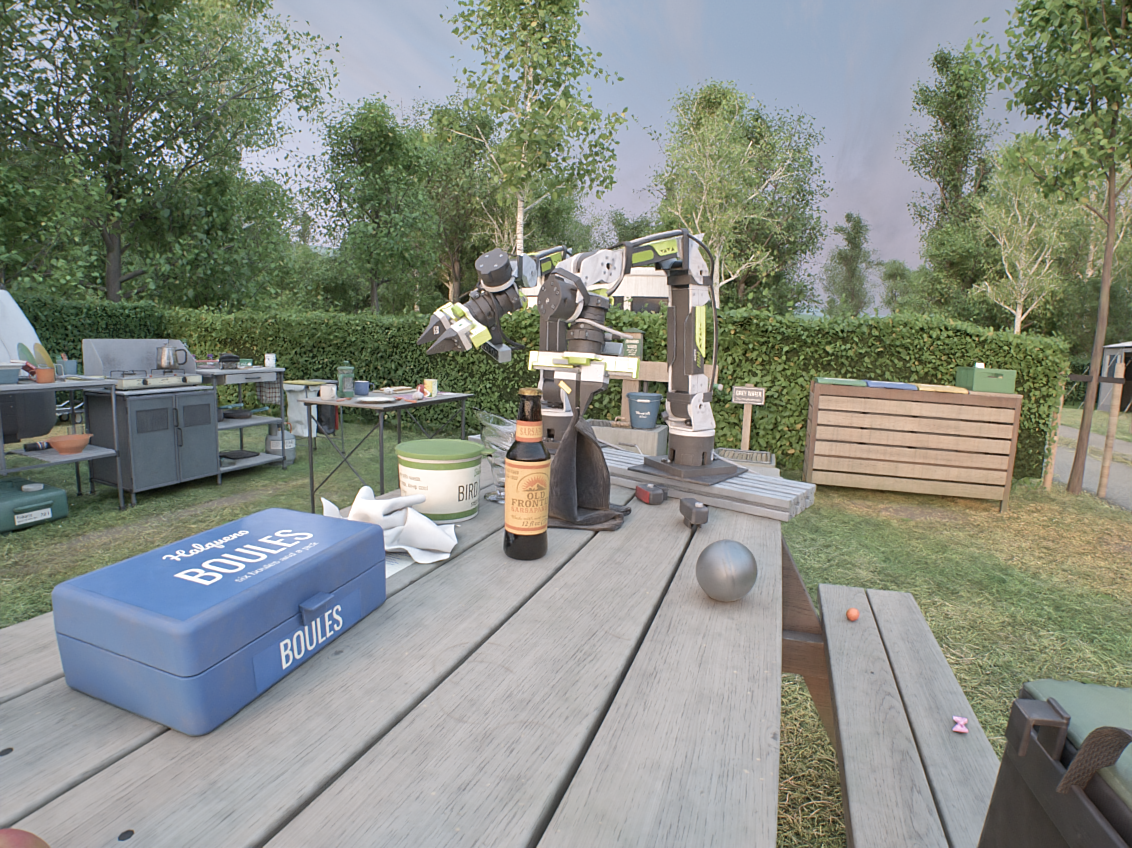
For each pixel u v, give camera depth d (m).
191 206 10.211
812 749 1.361
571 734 0.404
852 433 3.927
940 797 0.663
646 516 0.982
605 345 1.010
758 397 4.492
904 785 0.690
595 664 0.506
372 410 6.097
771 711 0.434
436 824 0.308
